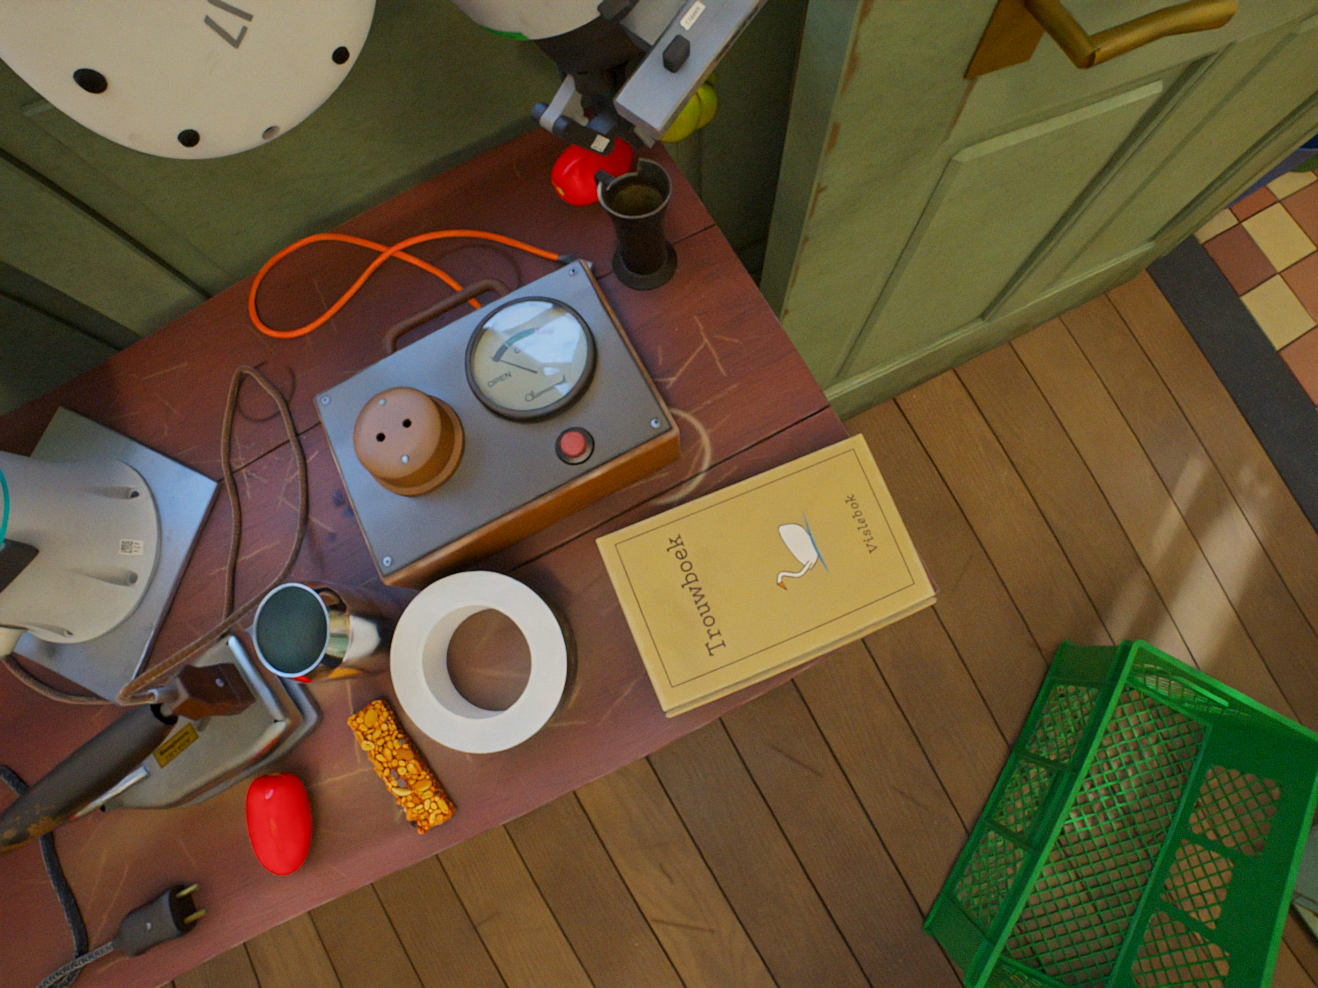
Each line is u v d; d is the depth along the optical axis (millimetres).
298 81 188
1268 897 895
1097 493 1288
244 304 559
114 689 470
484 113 606
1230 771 1153
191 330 554
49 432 522
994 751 1175
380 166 598
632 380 459
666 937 1102
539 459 447
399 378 460
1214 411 1329
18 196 427
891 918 1105
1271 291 1401
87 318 560
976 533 1272
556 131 352
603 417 453
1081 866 1113
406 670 440
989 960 865
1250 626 1219
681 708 449
